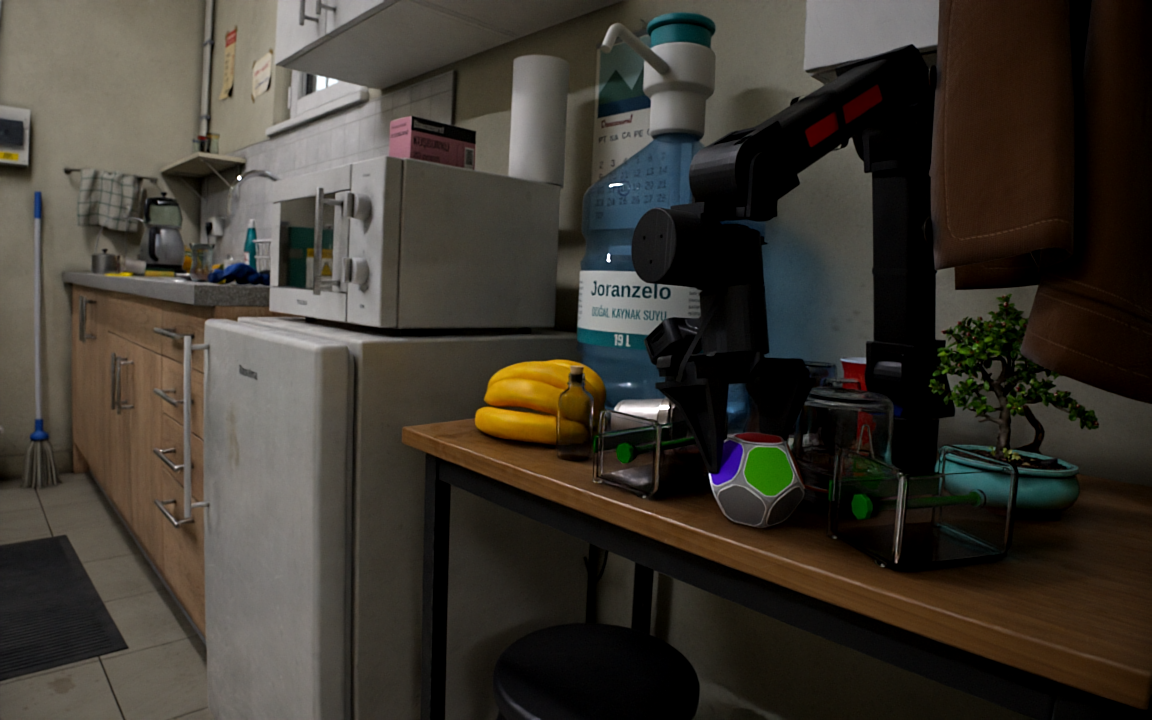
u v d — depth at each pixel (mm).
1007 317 614
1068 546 515
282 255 1307
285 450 985
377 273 1013
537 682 832
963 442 857
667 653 912
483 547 1122
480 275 1131
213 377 1241
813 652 1005
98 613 1740
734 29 1105
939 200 435
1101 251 360
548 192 1223
